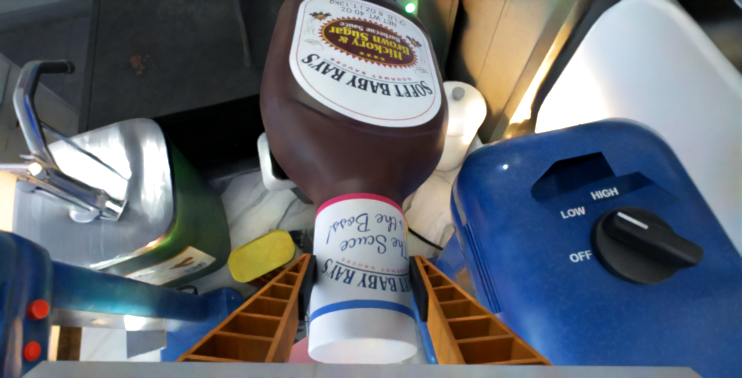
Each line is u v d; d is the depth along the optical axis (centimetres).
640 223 15.4
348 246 13.7
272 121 17.8
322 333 12.2
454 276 45.7
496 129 62.5
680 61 28.4
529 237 17.7
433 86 20.9
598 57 36.6
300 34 20.2
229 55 61.6
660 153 19.0
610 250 16.3
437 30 64.1
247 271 54.5
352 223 14.3
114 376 5.3
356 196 15.1
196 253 52.7
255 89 58.2
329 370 5.5
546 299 16.6
